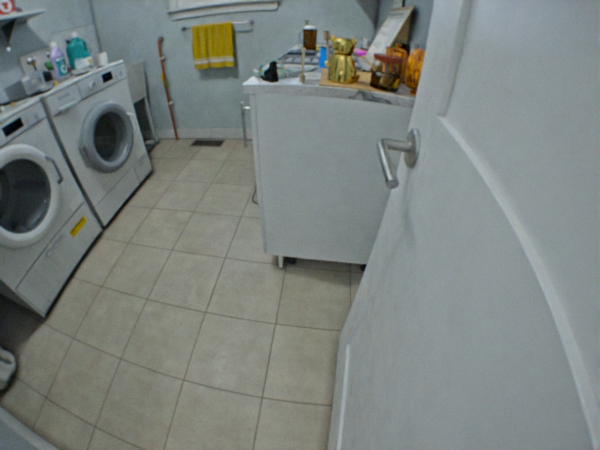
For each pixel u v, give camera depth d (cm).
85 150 118.1
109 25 162.4
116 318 106.3
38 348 85.9
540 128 12.6
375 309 56.6
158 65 193.7
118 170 154.2
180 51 185.0
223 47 176.7
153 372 90.5
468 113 23.1
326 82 73.9
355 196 98.0
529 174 14.0
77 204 120.4
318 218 108.0
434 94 30.3
